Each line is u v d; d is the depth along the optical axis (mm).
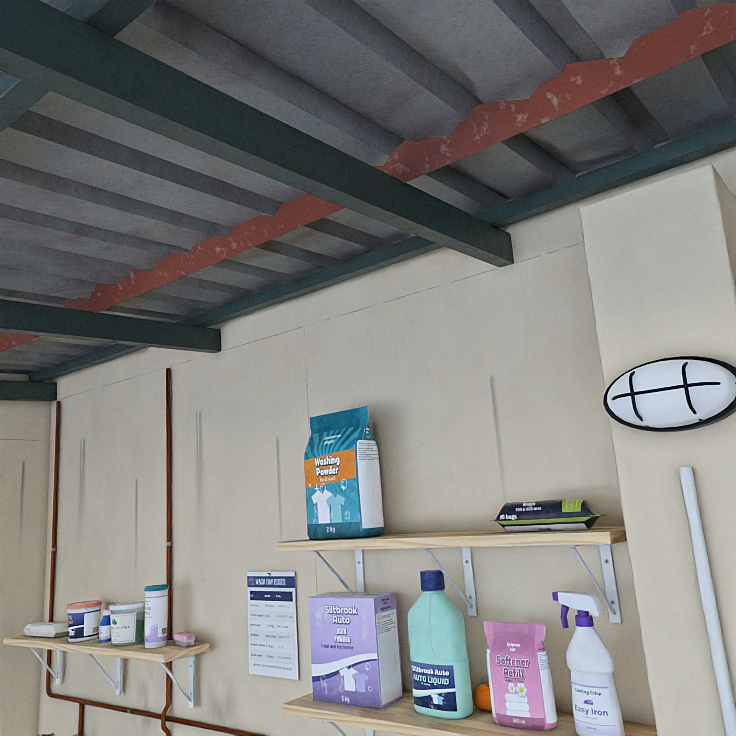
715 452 1097
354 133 1200
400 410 1778
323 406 1951
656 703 1109
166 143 1158
